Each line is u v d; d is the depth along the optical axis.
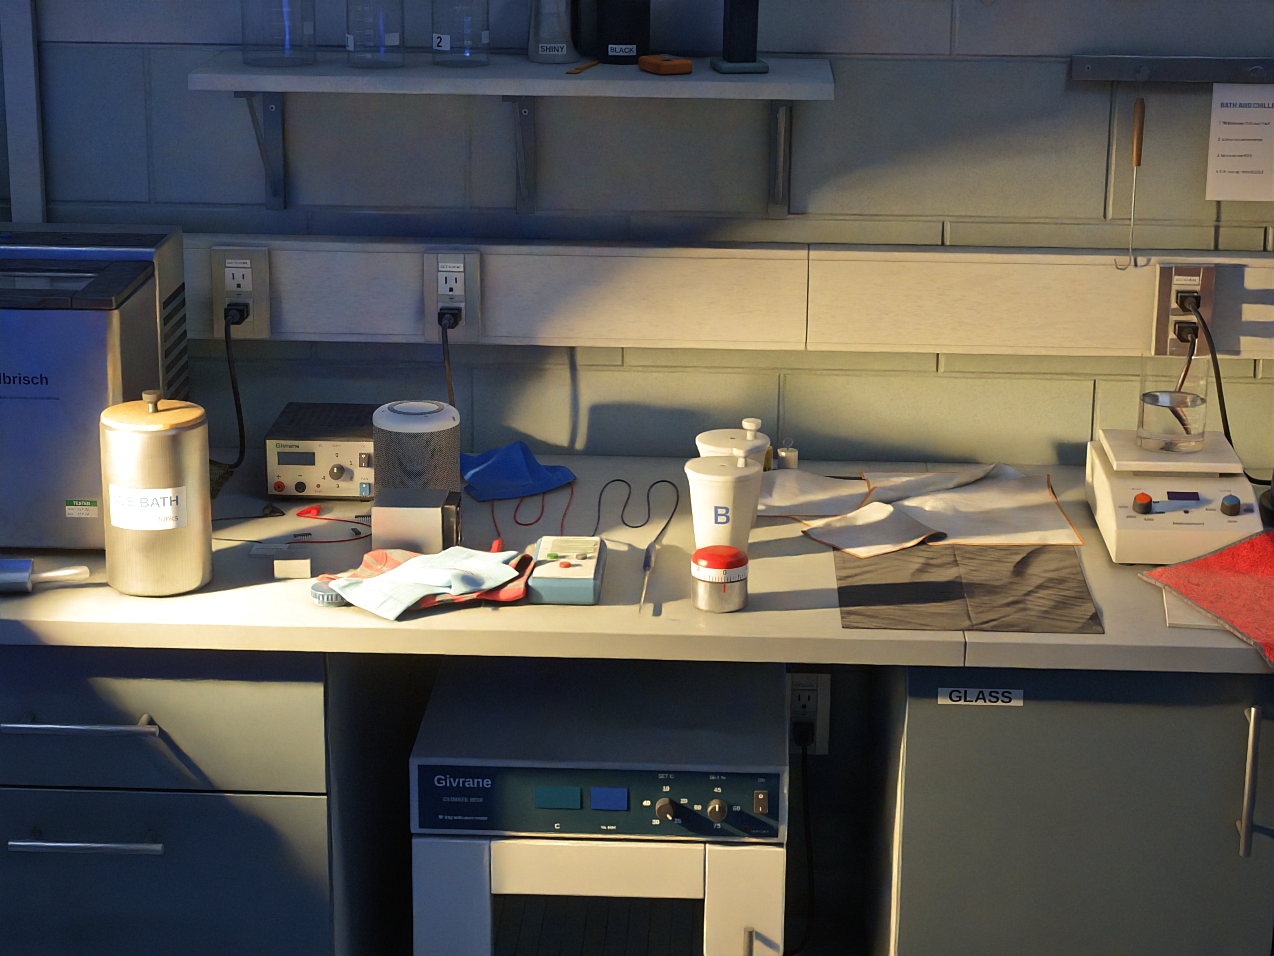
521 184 3.309
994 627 2.805
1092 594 2.917
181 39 3.327
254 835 2.885
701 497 2.998
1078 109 3.304
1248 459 3.420
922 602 2.882
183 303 3.266
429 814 2.933
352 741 3.036
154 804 2.880
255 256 3.328
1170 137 3.309
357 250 3.344
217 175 3.373
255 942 2.921
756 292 3.335
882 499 3.209
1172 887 2.857
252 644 2.801
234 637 2.800
